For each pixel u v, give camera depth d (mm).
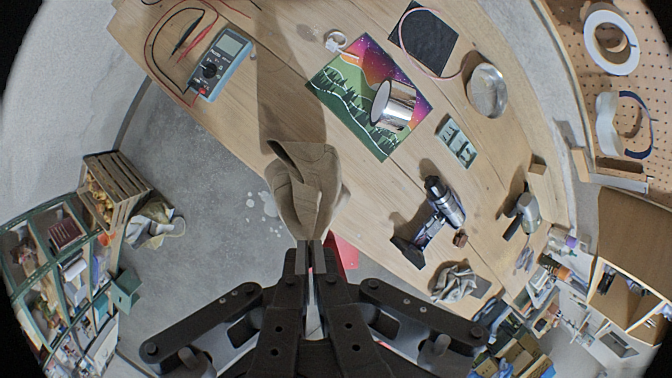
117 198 765
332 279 86
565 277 531
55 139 332
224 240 1328
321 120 411
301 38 361
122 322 1291
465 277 569
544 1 161
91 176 680
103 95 594
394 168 463
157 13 261
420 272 554
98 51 382
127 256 1180
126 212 887
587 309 725
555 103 346
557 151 450
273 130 398
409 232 511
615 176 220
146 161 1082
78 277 528
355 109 416
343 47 381
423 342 68
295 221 151
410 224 506
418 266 450
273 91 379
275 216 1356
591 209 414
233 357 60
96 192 752
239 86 363
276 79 375
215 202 1257
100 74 486
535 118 432
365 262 1568
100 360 639
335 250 1303
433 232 474
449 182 500
